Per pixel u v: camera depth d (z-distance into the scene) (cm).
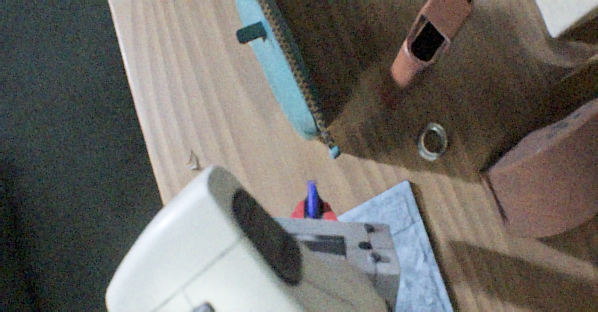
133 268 12.8
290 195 36.3
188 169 36.7
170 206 12.7
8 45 119.3
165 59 37.9
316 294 12.7
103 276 110.7
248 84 37.4
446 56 37.4
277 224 13.9
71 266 111.2
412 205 35.5
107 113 115.9
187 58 37.9
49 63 118.2
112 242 111.7
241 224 12.1
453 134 36.6
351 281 14.9
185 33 38.1
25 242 112.2
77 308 109.8
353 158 36.5
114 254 111.4
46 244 112.0
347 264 17.5
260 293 11.8
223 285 12.0
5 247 106.6
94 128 115.5
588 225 35.3
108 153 114.5
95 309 109.7
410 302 34.6
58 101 116.7
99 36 118.6
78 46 118.5
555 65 37.1
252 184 36.5
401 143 36.6
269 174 36.5
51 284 110.7
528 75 37.0
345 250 19.2
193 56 37.9
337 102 37.1
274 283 11.7
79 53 118.2
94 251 111.5
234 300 11.9
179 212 12.2
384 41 37.6
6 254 106.1
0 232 106.5
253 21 31.1
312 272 13.5
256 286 11.8
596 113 23.9
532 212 26.8
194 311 12.2
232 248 11.8
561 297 34.7
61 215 112.9
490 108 36.7
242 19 34.4
